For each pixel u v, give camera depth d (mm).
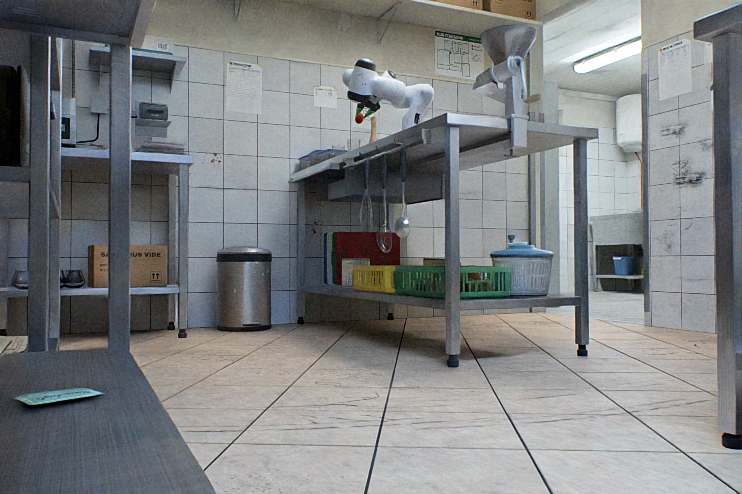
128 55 1033
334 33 4033
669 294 3532
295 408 1650
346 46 4065
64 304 3356
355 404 1693
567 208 7577
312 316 3928
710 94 3307
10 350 1469
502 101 2615
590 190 7733
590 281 7701
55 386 720
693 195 3399
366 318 4079
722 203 1304
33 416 581
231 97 3743
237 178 3752
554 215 5107
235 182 3747
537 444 1322
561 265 7520
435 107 4327
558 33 5723
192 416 1568
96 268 3065
